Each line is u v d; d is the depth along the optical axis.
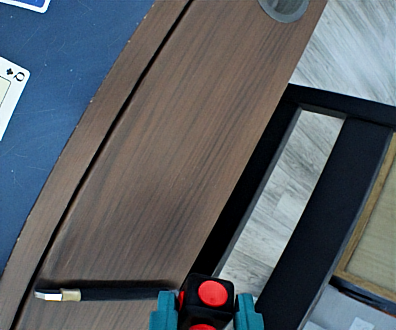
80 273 0.372
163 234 0.419
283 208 1.686
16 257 0.331
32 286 0.345
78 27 0.324
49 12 0.305
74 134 0.343
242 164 0.463
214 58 0.411
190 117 0.409
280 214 1.682
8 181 0.316
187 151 0.416
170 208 0.418
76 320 0.378
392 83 2.048
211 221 0.453
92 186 0.363
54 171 0.339
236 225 0.591
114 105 0.360
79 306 0.377
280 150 0.608
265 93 0.462
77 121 0.343
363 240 1.945
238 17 0.418
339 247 0.485
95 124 0.353
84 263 0.372
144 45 0.364
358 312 1.639
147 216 0.404
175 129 0.402
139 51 0.362
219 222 0.610
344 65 1.751
